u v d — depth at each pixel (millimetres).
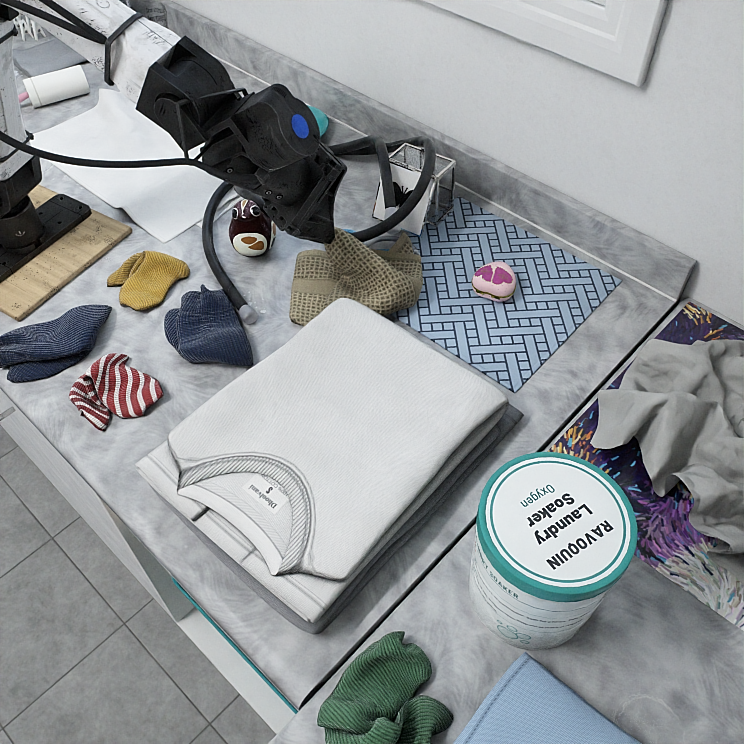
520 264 985
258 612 687
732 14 712
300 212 798
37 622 1587
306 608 645
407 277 907
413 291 910
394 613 688
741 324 917
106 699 1484
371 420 779
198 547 730
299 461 745
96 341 908
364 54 1111
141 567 1247
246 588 702
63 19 667
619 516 582
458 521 745
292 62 1225
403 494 705
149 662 1531
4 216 945
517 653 660
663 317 936
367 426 774
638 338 901
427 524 744
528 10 851
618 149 895
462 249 1005
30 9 645
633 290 955
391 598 694
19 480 1817
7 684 1503
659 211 906
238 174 725
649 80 814
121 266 973
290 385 804
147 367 880
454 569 712
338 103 1189
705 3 724
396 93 1112
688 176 850
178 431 753
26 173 913
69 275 971
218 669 1391
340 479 729
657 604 687
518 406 837
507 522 580
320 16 1130
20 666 1527
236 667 1390
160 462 740
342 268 924
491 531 575
